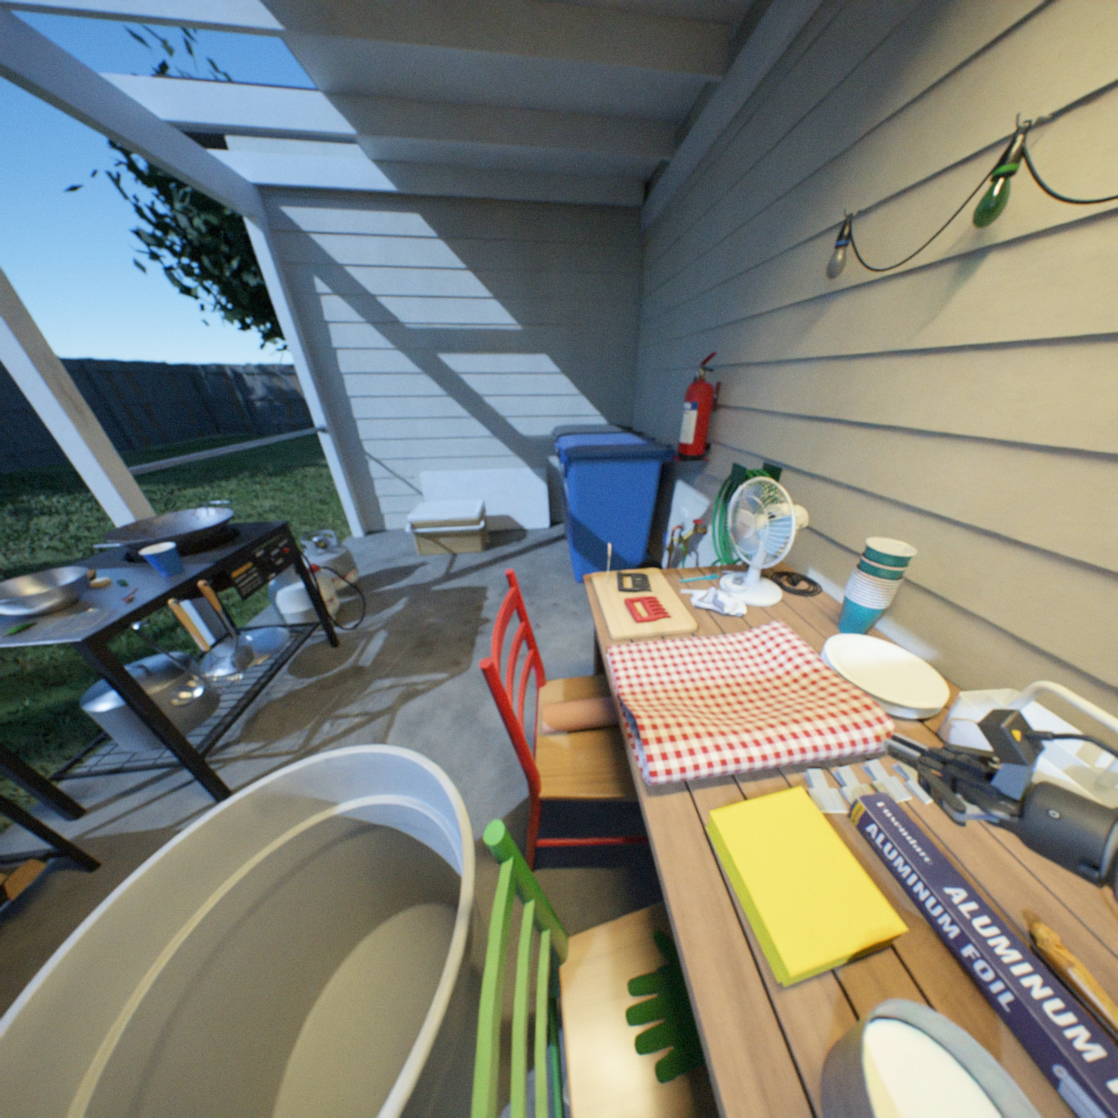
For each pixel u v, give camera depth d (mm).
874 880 476
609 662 838
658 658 837
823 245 1092
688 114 1882
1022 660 692
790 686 749
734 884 471
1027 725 360
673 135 1963
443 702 1631
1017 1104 269
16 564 2859
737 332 1568
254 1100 670
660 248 2377
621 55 1406
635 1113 478
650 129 1940
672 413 2351
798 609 1038
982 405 726
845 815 547
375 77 1646
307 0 1249
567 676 1772
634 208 2590
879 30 881
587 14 1346
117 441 7306
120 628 973
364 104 1764
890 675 765
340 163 2252
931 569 840
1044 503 646
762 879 443
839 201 1022
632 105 1819
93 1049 461
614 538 2387
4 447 5749
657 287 2468
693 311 1968
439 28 1316
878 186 908
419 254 2556
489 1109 280
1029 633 675
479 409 3093
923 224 814
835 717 626
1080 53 574
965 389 754
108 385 7209
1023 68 640
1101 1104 302
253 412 9602
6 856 1005
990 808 365
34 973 886
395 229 2475
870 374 965
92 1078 448
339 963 881
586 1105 484
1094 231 573
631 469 2145
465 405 3065
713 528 1618
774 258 1311
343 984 861
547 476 3461
